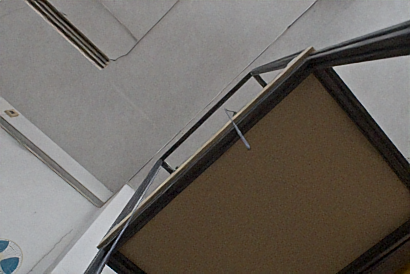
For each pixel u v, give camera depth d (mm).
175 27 3293
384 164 620
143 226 613
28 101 3490
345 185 632
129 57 3373
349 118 590
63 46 3324
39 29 3268
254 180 624
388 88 3538
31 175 3031
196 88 3489
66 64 3380
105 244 646
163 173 3446
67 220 2962
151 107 3542
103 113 3550
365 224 660
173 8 3237
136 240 659
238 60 3409
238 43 3355
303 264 687
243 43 3357
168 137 3652
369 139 591
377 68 3468
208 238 662
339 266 691
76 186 3469
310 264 687
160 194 602
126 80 3445
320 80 556
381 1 3262
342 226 660
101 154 3696
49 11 2713
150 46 3344
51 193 3067
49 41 3306
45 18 2691
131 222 610
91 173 3765
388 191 638
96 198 3519
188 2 3223
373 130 571
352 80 3502
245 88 3187
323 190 634
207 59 3398
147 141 3661
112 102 3515
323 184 630
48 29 3270
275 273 692
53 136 3617
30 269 2265
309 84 569
